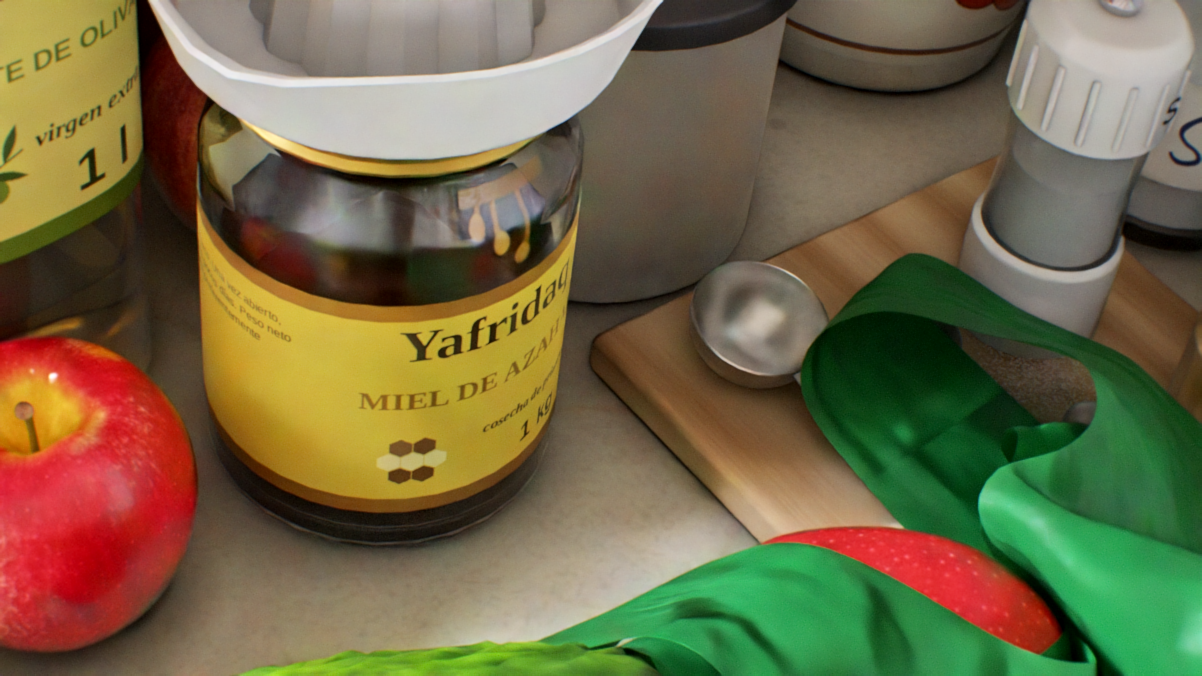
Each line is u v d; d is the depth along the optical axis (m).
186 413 0.594
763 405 0.599
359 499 0.546
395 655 0.407
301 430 0.533
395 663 0.401
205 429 0.591
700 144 0.603
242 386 0.537
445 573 0.563
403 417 0.526
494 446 0.549
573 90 0.460
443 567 0.565
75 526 0.486
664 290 0.640
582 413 0.609
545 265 0.517
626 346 0.611
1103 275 0.605
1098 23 0.554
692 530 0.582
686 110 0.590
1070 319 0.613
